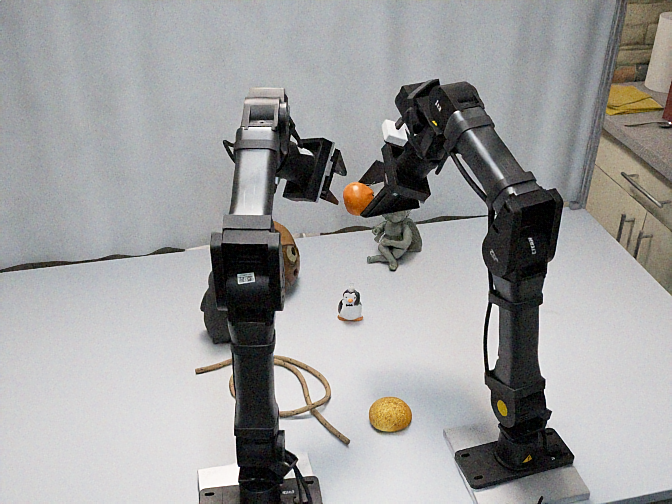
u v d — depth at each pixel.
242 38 1.555
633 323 1.563
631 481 1.219
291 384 1.409
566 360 1.467
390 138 1.185
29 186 1.641
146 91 1.586
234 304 0.980
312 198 1.171
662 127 2.179
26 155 1.601
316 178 1.173
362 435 1.303
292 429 1.315
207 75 1.588
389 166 1.259
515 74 1.735
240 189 0.985
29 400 1.370
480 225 1.891
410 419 1.315
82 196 1.667
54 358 1.467
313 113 1.690
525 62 1.729
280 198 1.789
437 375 1.431
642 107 2.274
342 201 1.833
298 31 1.584
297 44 1.599
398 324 1.560
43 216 1.686
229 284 0.973
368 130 1.742
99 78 1.537
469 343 1.509
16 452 1.267
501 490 1.185
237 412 1.064
